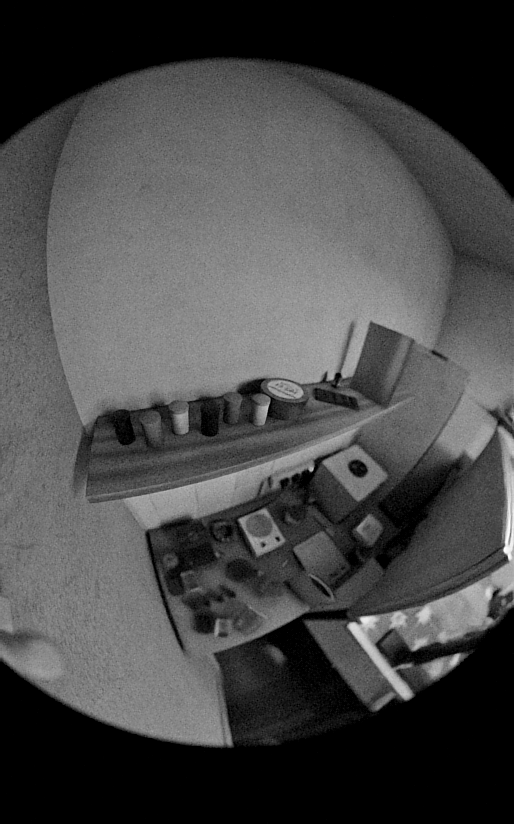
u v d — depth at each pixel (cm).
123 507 50.8
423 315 69.9
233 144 15.9
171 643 27.9
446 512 42.9
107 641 10.2
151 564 56.3
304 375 54.6
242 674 44.7
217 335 38.4
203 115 9.4
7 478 10.3
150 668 11.7
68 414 29.1
